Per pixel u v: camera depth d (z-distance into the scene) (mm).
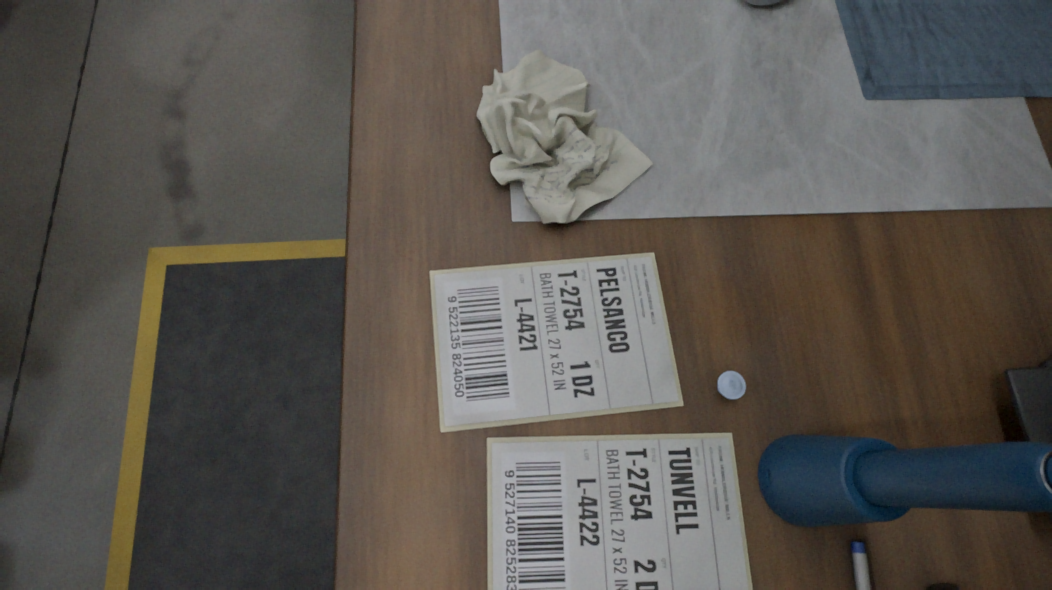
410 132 436
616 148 440
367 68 451
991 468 219
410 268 402
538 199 405
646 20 482
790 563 358
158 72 1403
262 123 1377
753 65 475
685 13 487
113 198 1295
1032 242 441
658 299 405
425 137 435
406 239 409
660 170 438
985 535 371
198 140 1353
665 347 395
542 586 344
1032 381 378
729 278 415
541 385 381
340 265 1270
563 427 375
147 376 1173
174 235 1277
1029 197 452
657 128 450
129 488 1108
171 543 1080
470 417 372
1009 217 446
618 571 349
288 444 1147
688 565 353
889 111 469
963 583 361
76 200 1288
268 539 1092
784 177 443
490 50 464
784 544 362
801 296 415
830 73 477
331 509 1115
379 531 349
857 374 399
